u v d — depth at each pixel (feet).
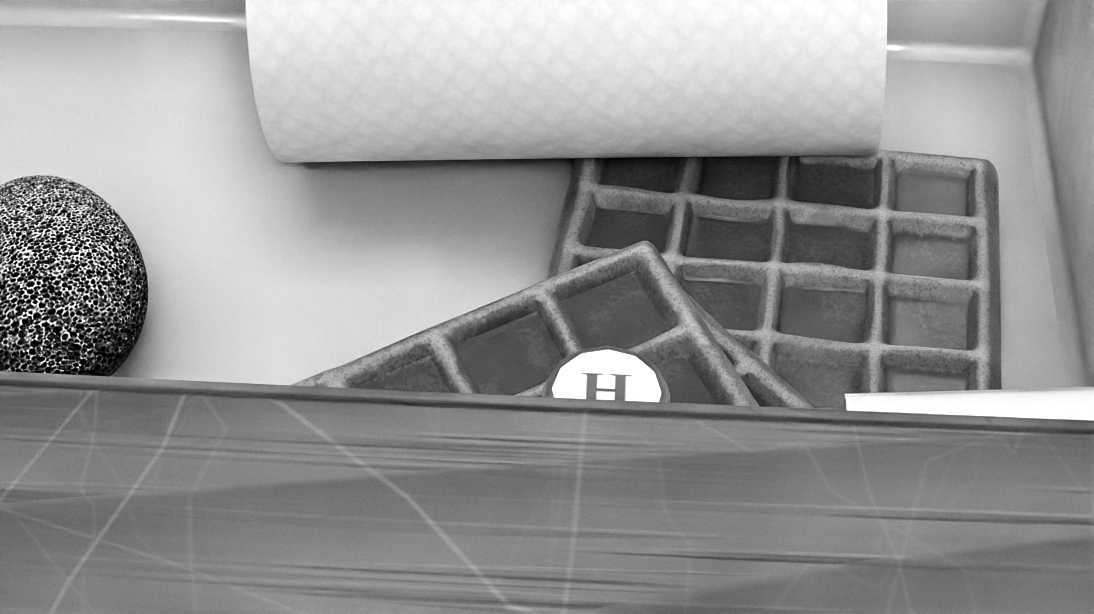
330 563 0.446
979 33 2.928
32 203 2.511
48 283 2.427
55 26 2.959
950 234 2.608
